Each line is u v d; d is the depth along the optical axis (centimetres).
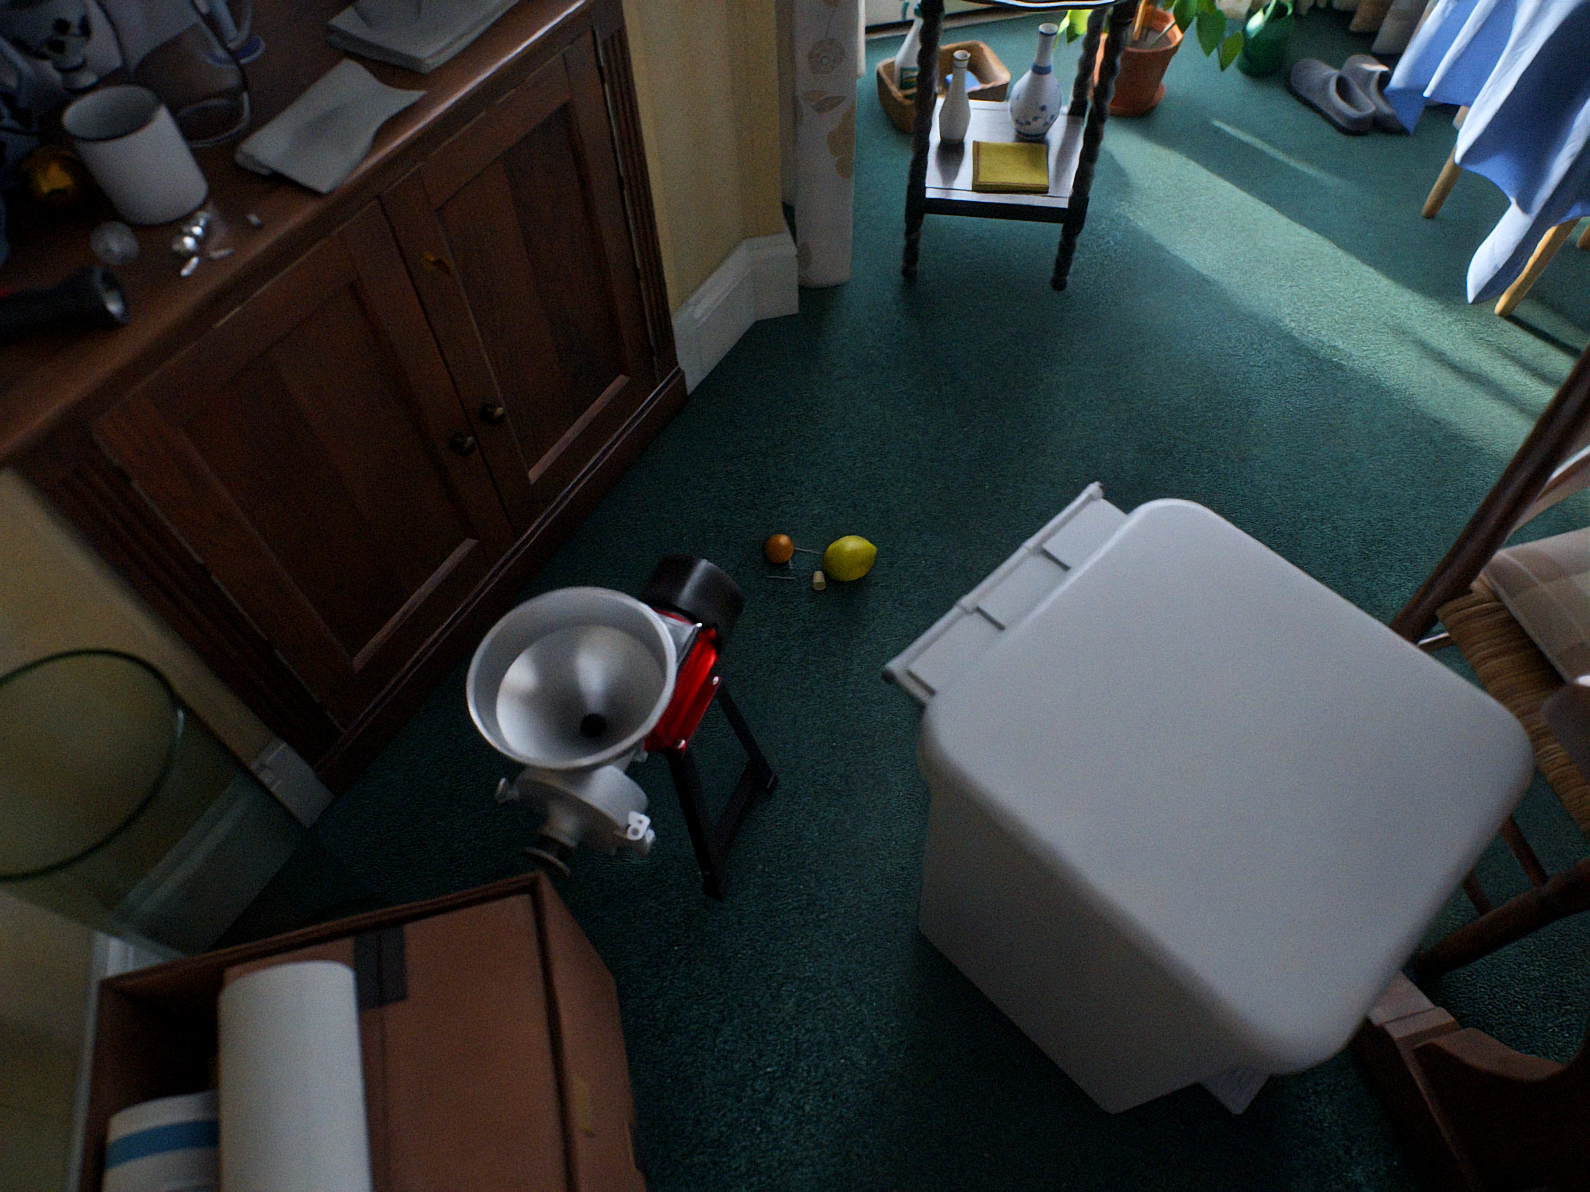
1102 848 94.4
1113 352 216.3
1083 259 231.7
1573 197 188.5
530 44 129.9
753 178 197.2
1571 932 152.4
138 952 141.4
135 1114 97.5
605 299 173.9
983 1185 136.2
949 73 268.1
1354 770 98.1
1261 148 252.1
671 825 162.9
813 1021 147.2
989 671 104.2
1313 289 225.6
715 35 171.2
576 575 188.2
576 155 152.0
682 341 199.7
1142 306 223.5
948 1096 141.8
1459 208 239.3
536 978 104.2
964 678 103.9
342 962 105.3
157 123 105.1
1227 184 245.0
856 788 165.8
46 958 126.1
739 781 160.3
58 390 98.5
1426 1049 130.2
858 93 266.4
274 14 133.2
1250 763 98.6
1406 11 260.2
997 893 115.7
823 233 214.1
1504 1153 120.2
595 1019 122.4
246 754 147.5
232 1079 90.0
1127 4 175.3
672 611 134.8
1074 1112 140.6
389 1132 97.0
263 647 138.4
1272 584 109.3
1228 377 212.1
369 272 127.1
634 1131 133.2
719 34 172.1
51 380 99.2
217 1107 100.6
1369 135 254.3
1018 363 215.0
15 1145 114.3
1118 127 257.3
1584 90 176.4
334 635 151.4
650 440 203.6
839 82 189.2
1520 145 191.1
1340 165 248.3
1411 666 103.9
